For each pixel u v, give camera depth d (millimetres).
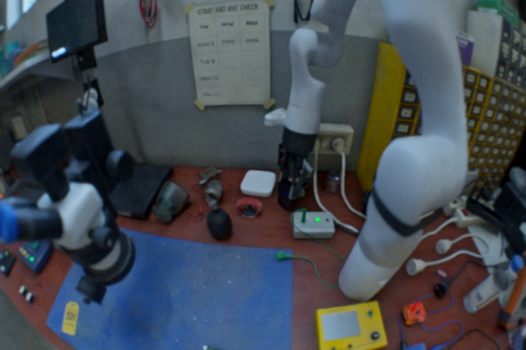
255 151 690
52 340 184
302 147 450
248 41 499
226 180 672
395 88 411
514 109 350
